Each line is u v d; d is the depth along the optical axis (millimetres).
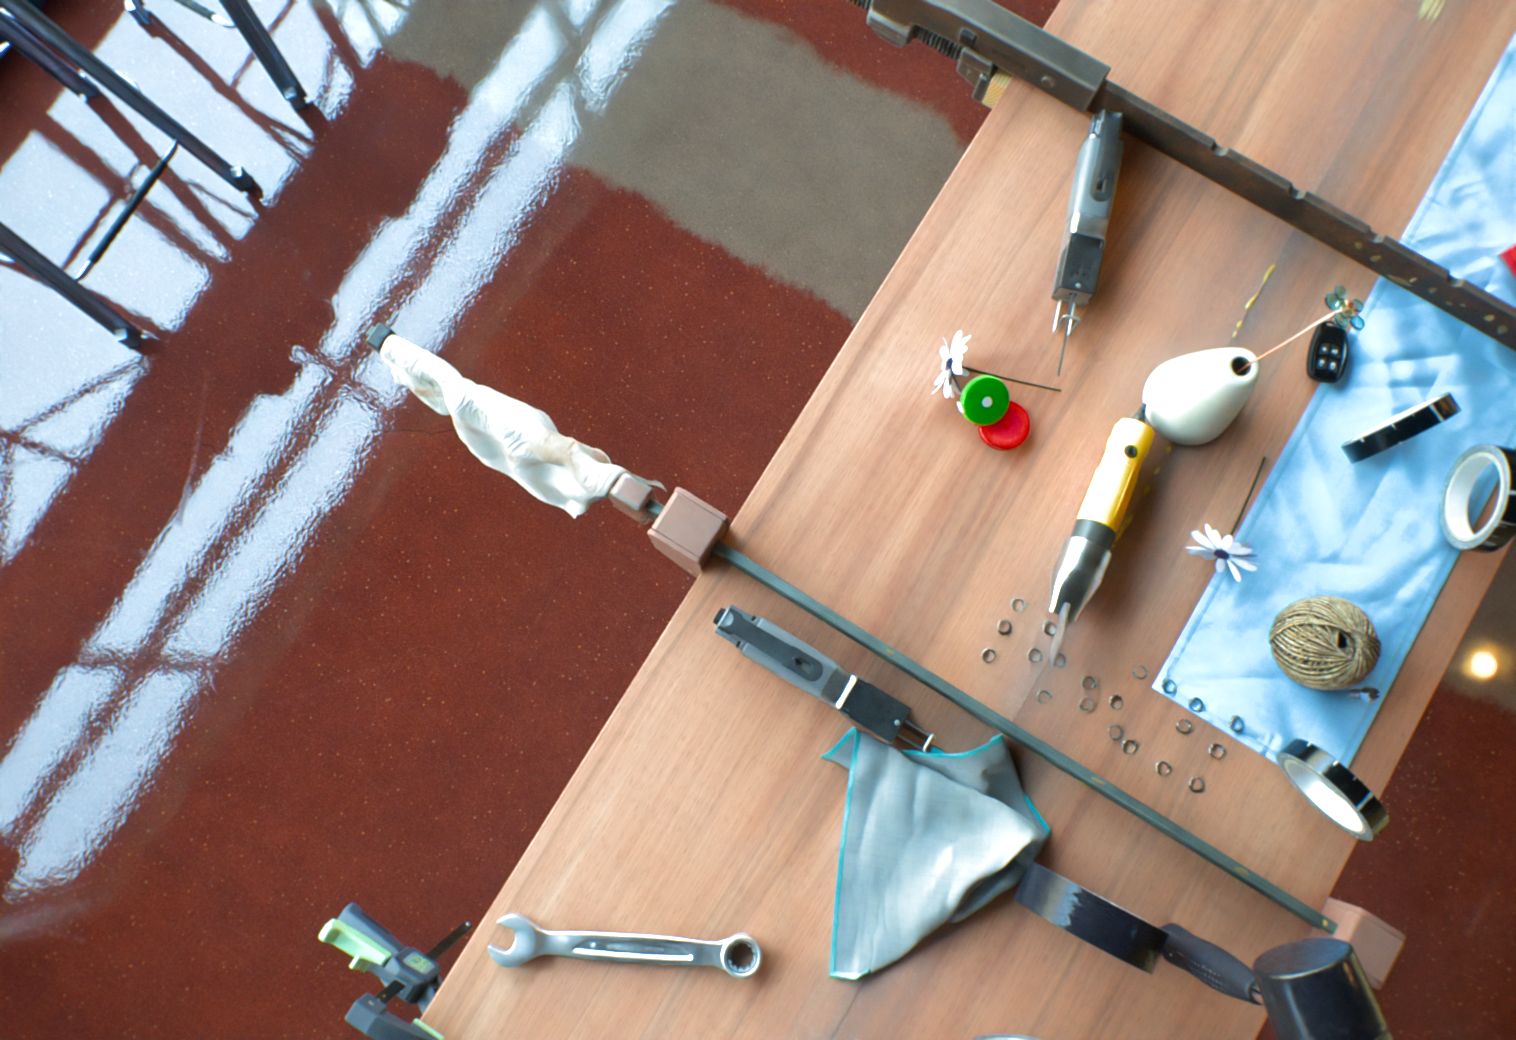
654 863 1076
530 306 2281
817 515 1130
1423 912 2091
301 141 2339
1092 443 1141
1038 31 1154
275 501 2218
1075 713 1098
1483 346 1156
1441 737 2142
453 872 2105
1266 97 1201
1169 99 1201
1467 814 2119
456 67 2365
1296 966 768
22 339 2272
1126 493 1089
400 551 2202
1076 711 1098
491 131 2342
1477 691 2155
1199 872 1074
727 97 2353
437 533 2207
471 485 2222
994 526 1128
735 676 1104
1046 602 1115
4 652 2172
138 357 2265
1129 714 1098
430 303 2282
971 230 1178
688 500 1077
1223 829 1081
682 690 1102
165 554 2201
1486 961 2077
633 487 1089
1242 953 1062
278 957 2081
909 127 2342
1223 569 1110
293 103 2322
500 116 2347
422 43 2374
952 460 1138
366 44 2374
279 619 2181
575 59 2368
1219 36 1213
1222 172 1163
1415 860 2106
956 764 1064
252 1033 2061
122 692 2159
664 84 2358
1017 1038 1039
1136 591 1117
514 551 2201
